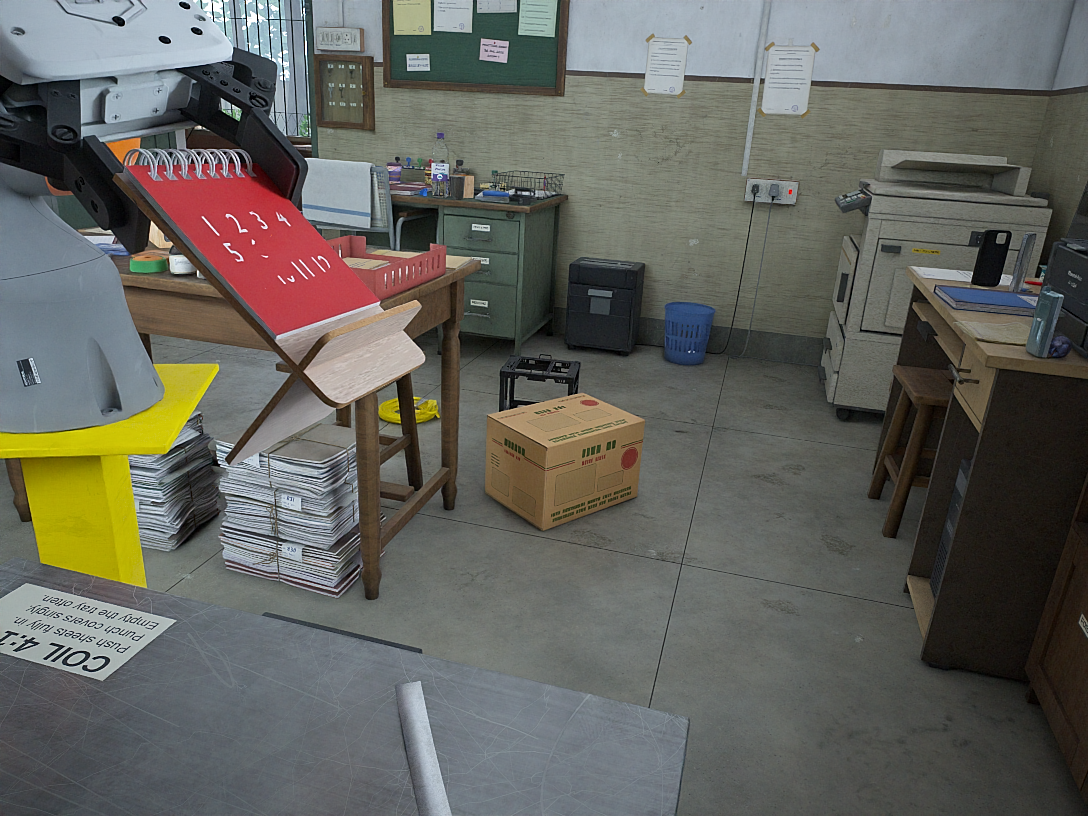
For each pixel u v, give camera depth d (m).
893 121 3.601
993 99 3.467
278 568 1.967
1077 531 1.545
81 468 1.056
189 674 0.377
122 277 1.772
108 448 0.939
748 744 1.549
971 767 1.523
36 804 0.304
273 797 0.313
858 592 2.081
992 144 3.523
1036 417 1.570
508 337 3.753
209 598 1.904
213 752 0.333
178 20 0.367
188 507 2.132
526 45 3.921
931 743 1.578
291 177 0.374
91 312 0.983
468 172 4.157
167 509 2.062
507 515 2.375
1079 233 2.209
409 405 2.380
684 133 3.865
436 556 2.137
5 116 0.315
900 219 2.984
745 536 2.332
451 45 4.023
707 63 3.736
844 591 2.082
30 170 0.327
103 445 0.941
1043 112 3.432
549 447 2.205
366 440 1.773
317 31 4.162
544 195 3.860
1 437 0.947
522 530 2.295
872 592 2.085
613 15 3.782
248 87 0.385
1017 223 2.882
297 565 1.943
